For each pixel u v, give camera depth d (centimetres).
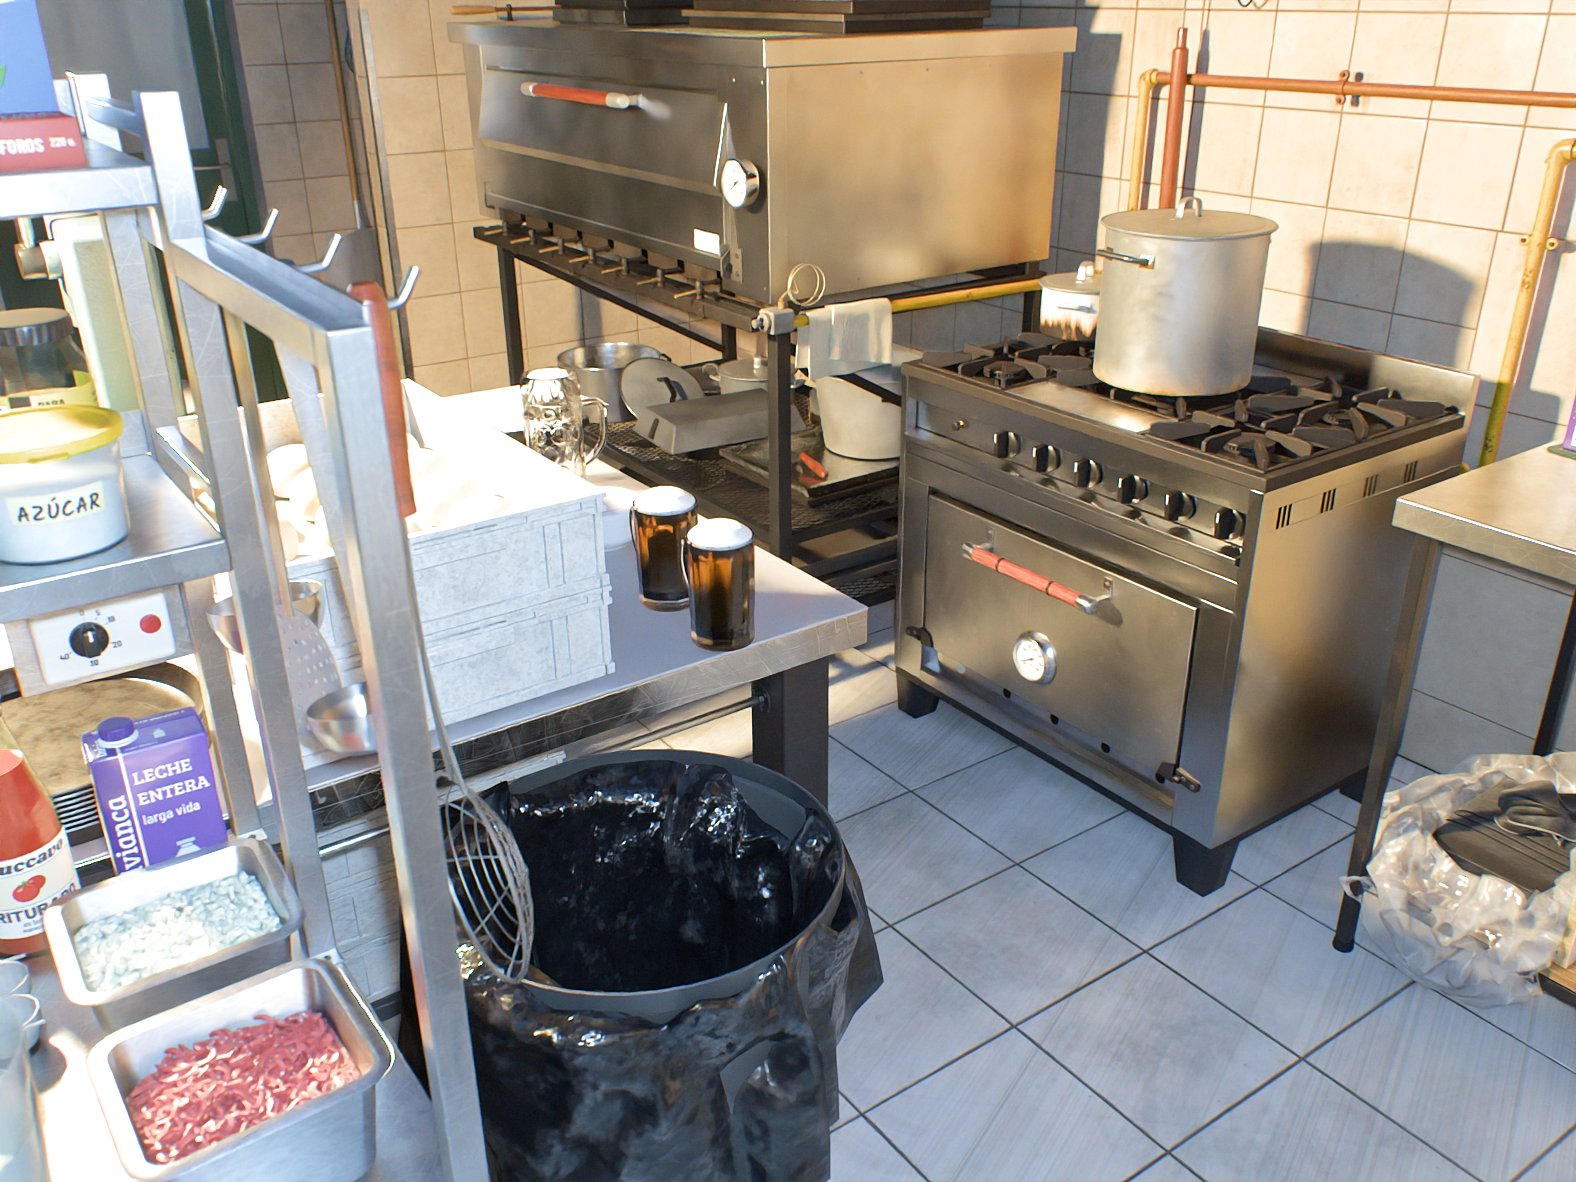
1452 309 281.5
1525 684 288.8
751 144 290.6
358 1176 96.1
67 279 230.8
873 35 289.8
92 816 132.1
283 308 73.4
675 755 168.4
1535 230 259.1
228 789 132.8
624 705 163.8
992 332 394.8
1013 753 320.4
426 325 442.2
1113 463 259.1
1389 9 276.8
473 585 149.4
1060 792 304.9
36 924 117.9
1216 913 265.3
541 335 467.3
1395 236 287.6
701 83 300.9
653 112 318.4
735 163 289.7
